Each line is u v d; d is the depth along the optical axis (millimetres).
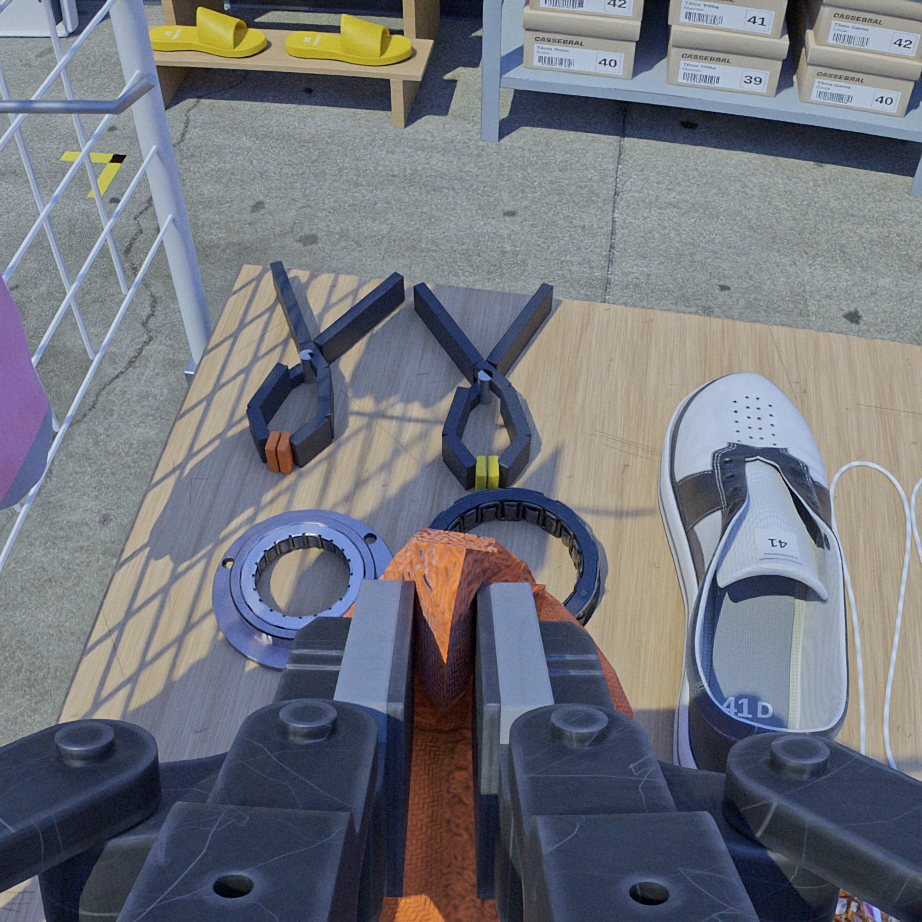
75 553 1503
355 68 2052
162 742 569
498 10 1883
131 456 1614
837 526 658
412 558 128
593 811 80
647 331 764
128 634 611
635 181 2033
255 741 89
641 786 83
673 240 1924
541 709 96
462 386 731
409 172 2048
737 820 85
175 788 90
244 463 690
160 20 2446
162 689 589
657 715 580
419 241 1919
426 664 125
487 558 128
